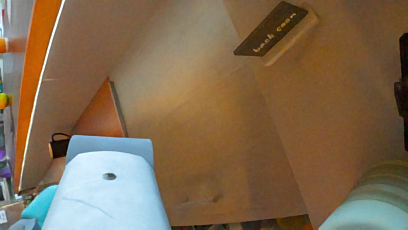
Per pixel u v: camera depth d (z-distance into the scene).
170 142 0.630
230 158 0.496
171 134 0.622
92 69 0.784
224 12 0.466
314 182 0.284
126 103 0.783
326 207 0.276
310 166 0.286
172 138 0.622
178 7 0.556
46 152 1.552
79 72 0.768
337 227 0.145
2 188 4.017
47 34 0.507
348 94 0.245
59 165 1.689
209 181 0.548
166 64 0.612
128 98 0.770
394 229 0.123
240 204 0.493
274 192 0.433
